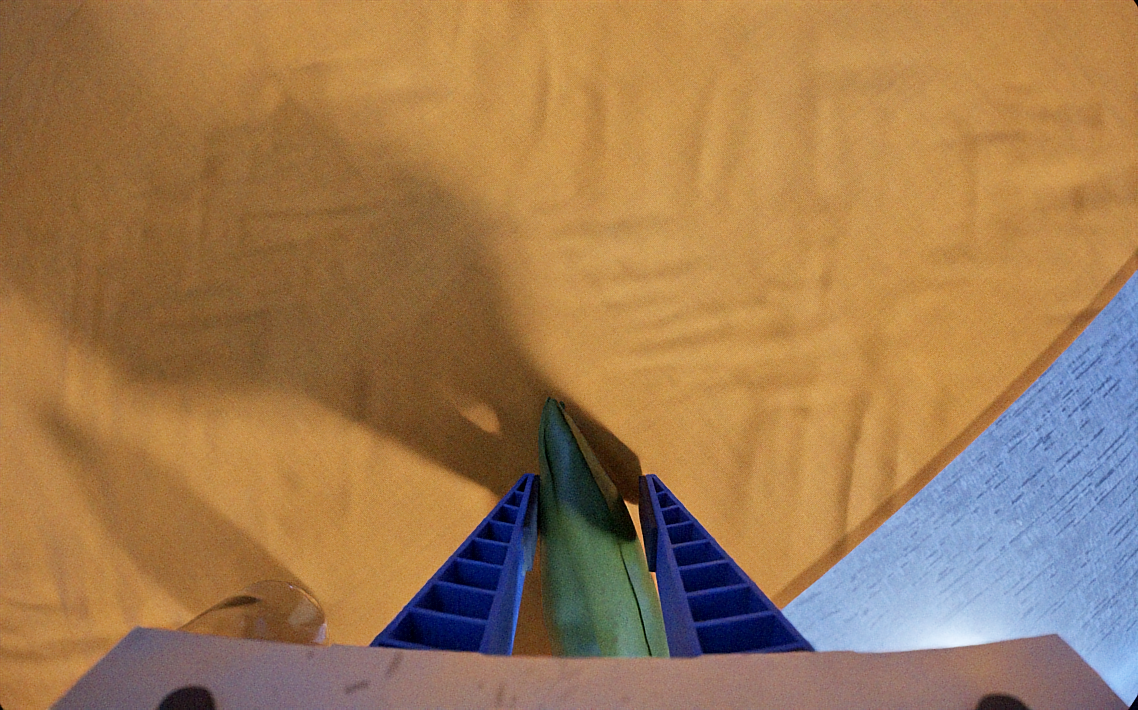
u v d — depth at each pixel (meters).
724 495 0.175
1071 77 0.169
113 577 0.188
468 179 0.181
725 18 0.176
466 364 0.180
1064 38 0.169
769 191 0.175
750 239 0.175
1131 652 0.166
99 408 0.188
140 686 0.059
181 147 0.187
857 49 0.173
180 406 0.186
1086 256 0.168
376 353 0.182
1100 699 0.051
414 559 0.181
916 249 0.172
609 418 0.178
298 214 0.184
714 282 0.176
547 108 0.179
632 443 0.177
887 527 0.173
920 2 0.172
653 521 0.144
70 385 0.189
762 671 0.064
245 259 0.185
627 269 0.177
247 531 0.184
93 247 0.189
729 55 0.176
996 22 0.171
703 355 0.176
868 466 0.173
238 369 0.185
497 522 0.140
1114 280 0.168
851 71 0.174
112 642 0.188
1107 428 0.168
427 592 0.110
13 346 0.191
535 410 0.179
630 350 0.177
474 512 0.180
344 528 0.182
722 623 0.099
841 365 0.173
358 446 0.182
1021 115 0.170
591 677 0.064
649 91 0.177
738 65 0.176
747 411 0.175
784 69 0.175
